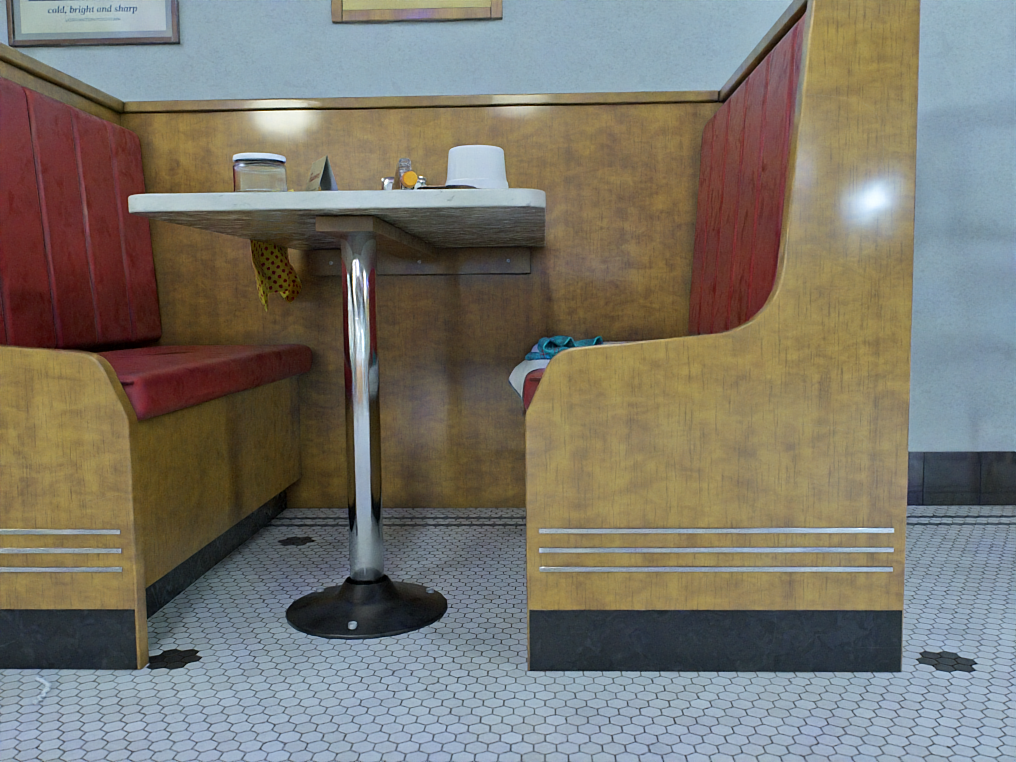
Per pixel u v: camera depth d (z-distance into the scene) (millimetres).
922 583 1778
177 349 2208
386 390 2455
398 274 2382
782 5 2348
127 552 1376
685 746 1137
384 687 1322
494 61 2385
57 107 1995
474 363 2440
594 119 2372
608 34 2369
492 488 2469
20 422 1363
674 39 2364
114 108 2361
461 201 1380
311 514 2422
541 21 2372
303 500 2490
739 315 1770
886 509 1330
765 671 1358
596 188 2388
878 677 1338
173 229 2436
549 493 1345
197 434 1742
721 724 1195
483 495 2472
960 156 2366
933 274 2395
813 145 1287
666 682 1329
